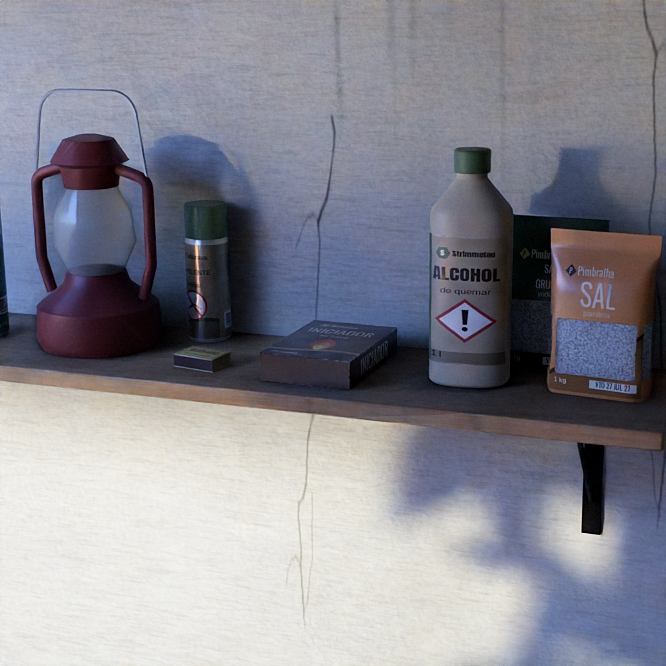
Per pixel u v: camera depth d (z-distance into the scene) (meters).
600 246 1.367
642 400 1.370
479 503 1.605
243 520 1.726
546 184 1.483
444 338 1.415
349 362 1.413
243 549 1.737
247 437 1.694
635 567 1.557
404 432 1.617
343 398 1.394
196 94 1.603
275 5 1.541
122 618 1.832
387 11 1.497
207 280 1.591
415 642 1.683
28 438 1.813
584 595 1.587
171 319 1.690
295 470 1.682
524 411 1.346
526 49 1.454
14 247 1.745
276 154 1.586
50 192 1.706
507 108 1.477
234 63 1.576
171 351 1.576
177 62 1.601
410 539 1.649
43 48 1.659
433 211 1.394
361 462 1.647
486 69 1.475
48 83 1.669
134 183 1.661
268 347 1.469
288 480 1.689
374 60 1.516
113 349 1.547
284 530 1.709
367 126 1.538
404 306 1.577
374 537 1.666
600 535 1.562
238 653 1.780
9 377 1.528
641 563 1.553
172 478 1.748
